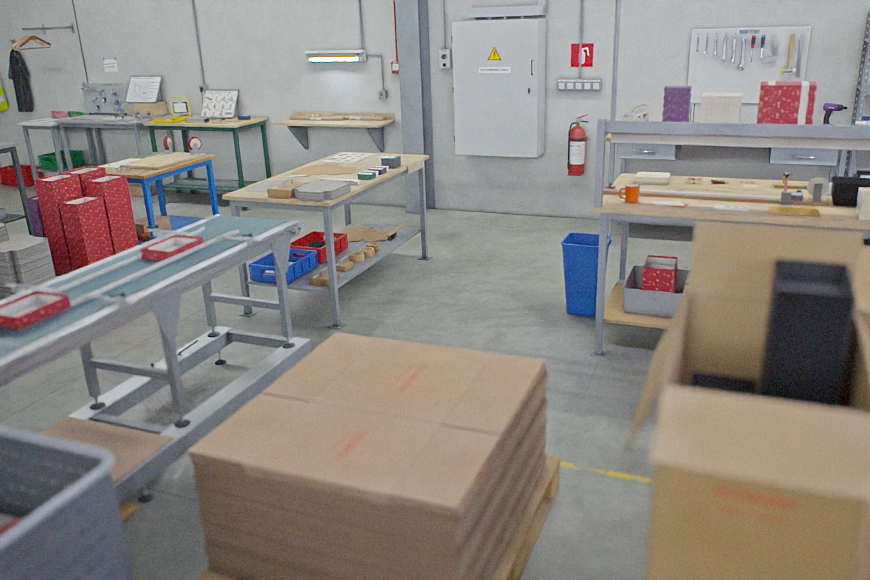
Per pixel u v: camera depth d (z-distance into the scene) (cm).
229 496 249.1
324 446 248.5
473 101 705.6
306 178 540.4
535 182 737.5
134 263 358.4
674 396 160.9
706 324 215.4
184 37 834.3
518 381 286.5
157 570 288.8
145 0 837.5
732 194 423.8
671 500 172.1
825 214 386.5
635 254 623.9
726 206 407.7
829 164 570.6
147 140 902.1
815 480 139.9
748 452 147.0
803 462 143.3
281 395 282.9
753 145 396.5
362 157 608.5
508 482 265.7
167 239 379.2
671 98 395.6
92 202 558.2
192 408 406.9
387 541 228.6
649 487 326.5
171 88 863.8
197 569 288.5
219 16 808.9
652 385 180.1
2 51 942.0
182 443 342.7
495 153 714.4
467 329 492.4
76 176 567.3
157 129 819.5
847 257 195.8
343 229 634.3
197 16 819.2
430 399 275.8
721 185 453.5
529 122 692.1
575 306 505.2
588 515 310.3
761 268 204.8
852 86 610.1
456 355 309.6
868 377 165.8
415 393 280.5
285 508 241.4
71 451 223.0
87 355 359.1
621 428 372.1
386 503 224.4
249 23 798.0
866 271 227.3
